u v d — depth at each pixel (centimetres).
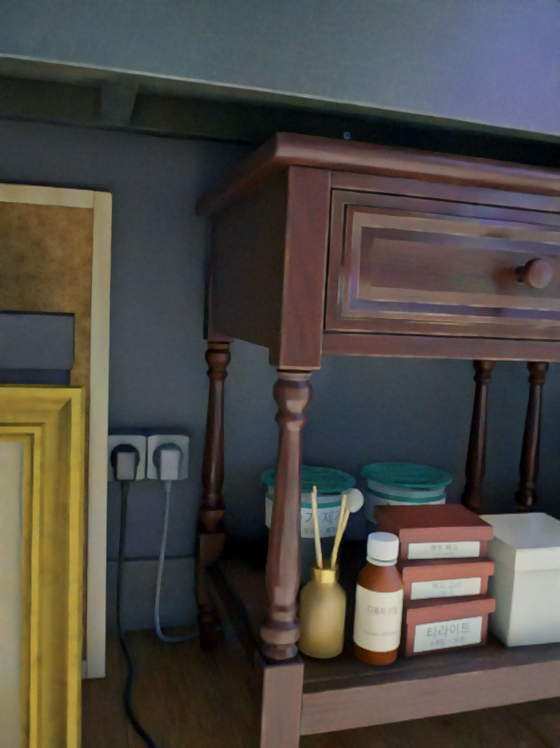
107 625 91.6
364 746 70.0
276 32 46.0
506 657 63.7
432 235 54.6
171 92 83.1
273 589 54.8
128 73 43.7
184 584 94.0
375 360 99.9
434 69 49.6
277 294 52.9
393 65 48.6
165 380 91.4
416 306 54.8
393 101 48.9
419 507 70.6
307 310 52.2
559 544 66.2
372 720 58.4
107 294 83.8
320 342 52.8
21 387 59.0
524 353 58.6
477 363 95.0
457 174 53.6
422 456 103.9
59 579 59.5
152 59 43.9
